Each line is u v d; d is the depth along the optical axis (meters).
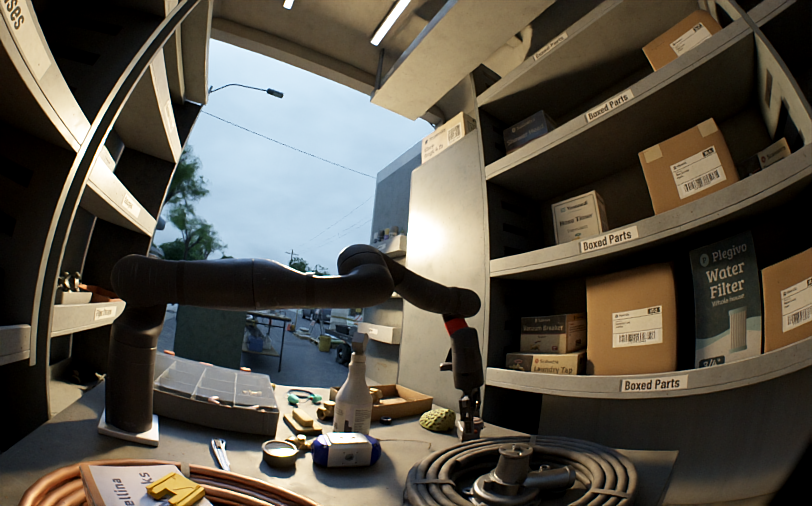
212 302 0.387
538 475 0.245
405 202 2.159
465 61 1.136
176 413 0.378
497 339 0.764
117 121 0.667
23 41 0.114
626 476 0.151
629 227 0.482
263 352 3.529
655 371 0.332
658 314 0.383
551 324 0.651
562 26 1.093
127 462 0.151
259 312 3.725
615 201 0.805
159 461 0.188
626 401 0.397
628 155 0.709
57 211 0.258
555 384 0.504
